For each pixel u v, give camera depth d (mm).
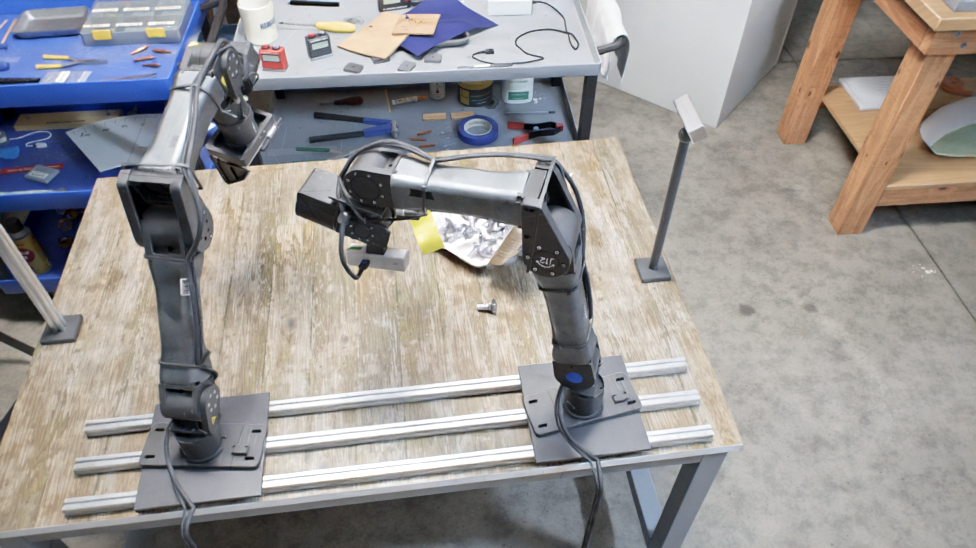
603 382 1160
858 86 2763
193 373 1035
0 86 1654
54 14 1970
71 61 1827
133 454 1147
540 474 1194
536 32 1895
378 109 2207
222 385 1260
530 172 904
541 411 1186
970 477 1933
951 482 1923
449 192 902
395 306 1384
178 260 970
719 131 2973
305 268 1450
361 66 1766
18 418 1213
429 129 2139
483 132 2130
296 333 1339
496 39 1870
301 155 2053
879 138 2282
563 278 951
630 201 1592
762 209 2652
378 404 1230
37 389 1252
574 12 1969
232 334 1336
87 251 1479
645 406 1217
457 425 1186
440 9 1970
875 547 1804
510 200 880
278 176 1643
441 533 1823
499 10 1941
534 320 1362
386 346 1319
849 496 1895
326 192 983
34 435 1192
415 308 1381
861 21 3600
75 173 2026
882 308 2333
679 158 1230
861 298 2361
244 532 1822
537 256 917
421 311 1376
